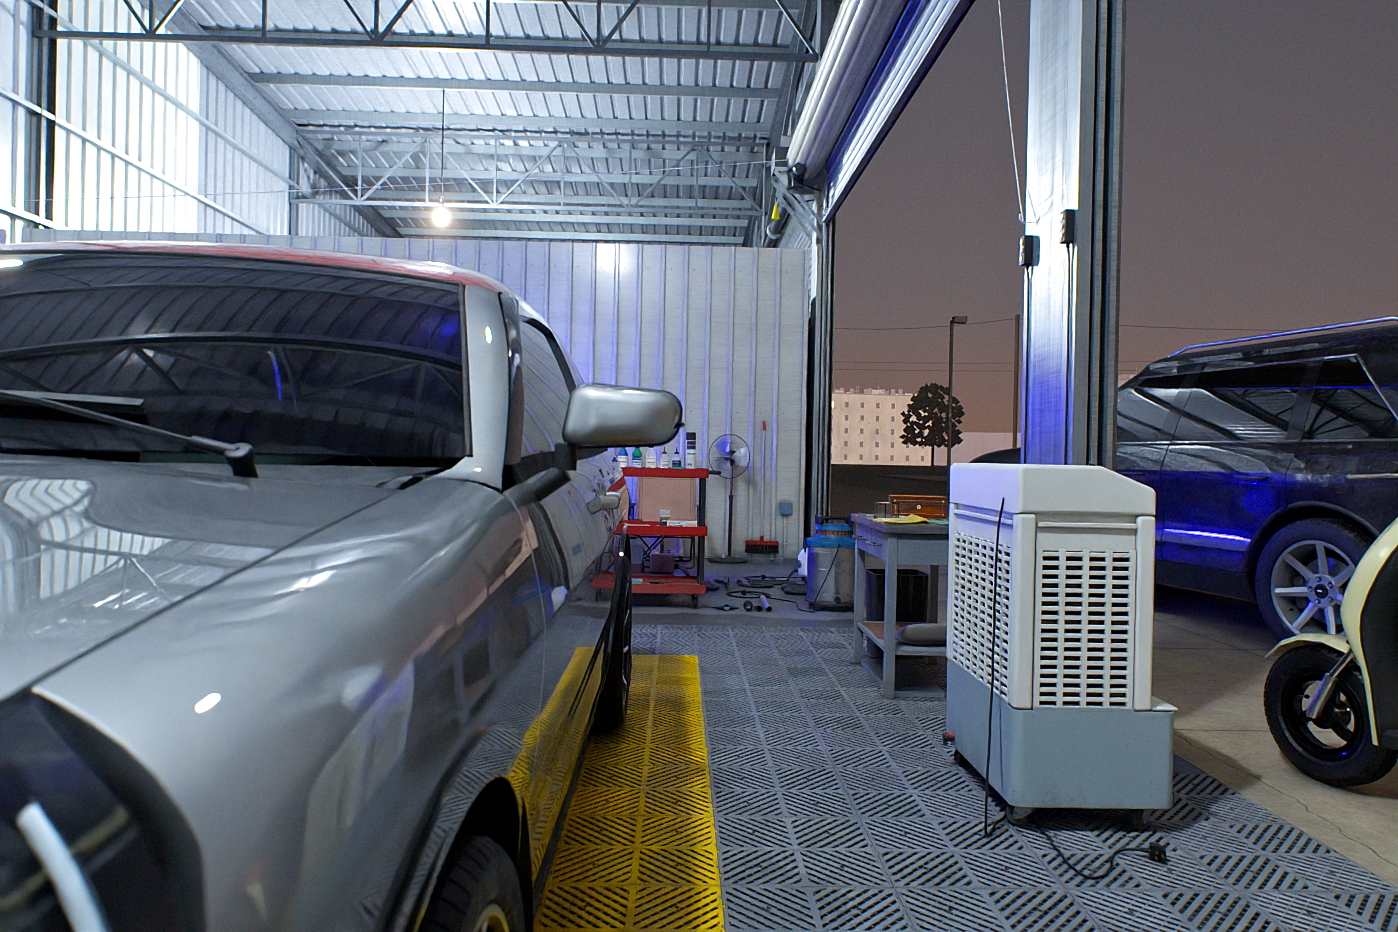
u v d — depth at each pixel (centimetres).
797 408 886.9
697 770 284.2
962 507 292.0
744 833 237.4
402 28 1188.4
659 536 756.0
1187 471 539.6
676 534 577.9
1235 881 222.4
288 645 57.8
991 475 261.1
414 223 1997.2
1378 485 425.0
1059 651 240.4
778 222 1111.3
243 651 54.8
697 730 325.7
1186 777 288.9
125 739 43.9
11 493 80.9
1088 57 304.4
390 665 65.6
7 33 857.3
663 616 555.2
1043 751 240.1
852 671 421.5
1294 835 243.6
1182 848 233.8
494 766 88.5
